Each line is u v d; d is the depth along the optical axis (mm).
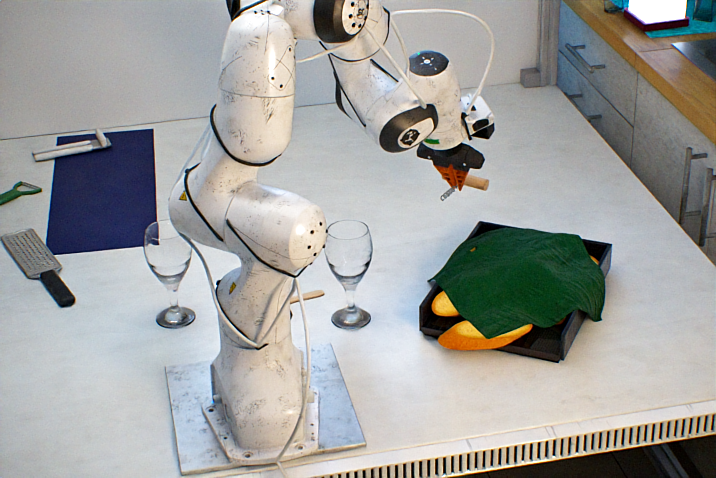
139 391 2195
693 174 2736
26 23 2939
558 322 2288
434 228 2644
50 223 2698
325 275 2499
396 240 2607
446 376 2210
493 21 3174
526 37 3212
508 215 2683
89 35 2982
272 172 2876
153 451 2059
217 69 3084
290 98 1902
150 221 2695
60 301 2418
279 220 1896
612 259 2523
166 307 2417
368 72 2294
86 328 2363
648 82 2899
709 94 2686
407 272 2501
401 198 2758
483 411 2125
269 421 2009
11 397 2190
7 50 2959
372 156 2931
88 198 2788
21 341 2332
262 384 2026
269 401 2017
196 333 2340
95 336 2340
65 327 2368
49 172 2903
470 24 3165
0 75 2983
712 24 3011
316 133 3041
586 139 2978
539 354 2229
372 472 2028
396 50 3157
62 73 3011
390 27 3126
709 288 2426
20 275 2528
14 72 2986
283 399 2023
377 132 2248
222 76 1888
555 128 3032
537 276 2317
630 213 2677
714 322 2329
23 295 2465
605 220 2655
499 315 2278
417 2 3110
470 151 2398
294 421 2022
